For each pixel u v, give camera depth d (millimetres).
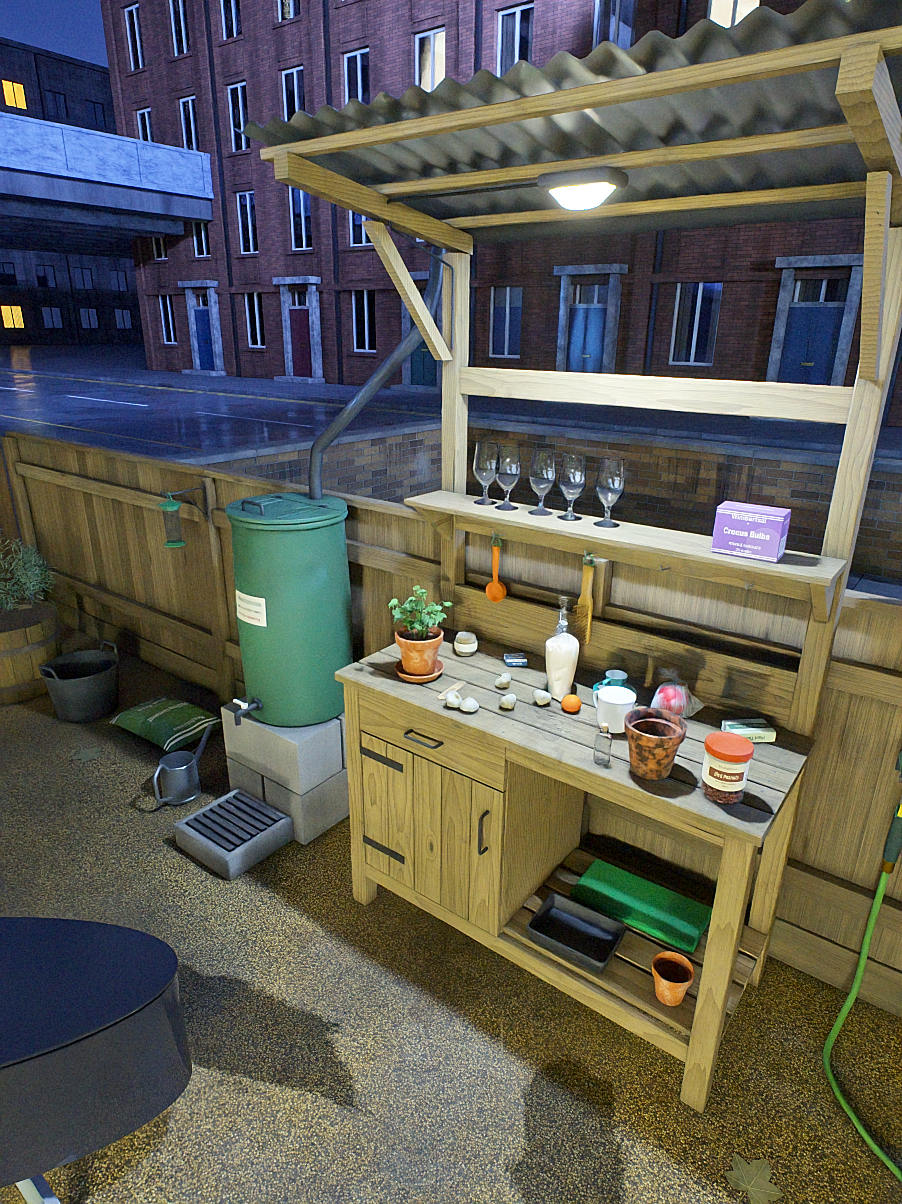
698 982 1938
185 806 2940
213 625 3543
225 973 2186
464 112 1333
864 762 1943
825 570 1619
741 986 1944
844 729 1951
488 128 1445
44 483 4329
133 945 1696
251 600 2514
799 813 2089
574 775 1766
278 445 6051
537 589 2369
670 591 2140
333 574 2553
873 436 1601
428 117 1379
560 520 2009
